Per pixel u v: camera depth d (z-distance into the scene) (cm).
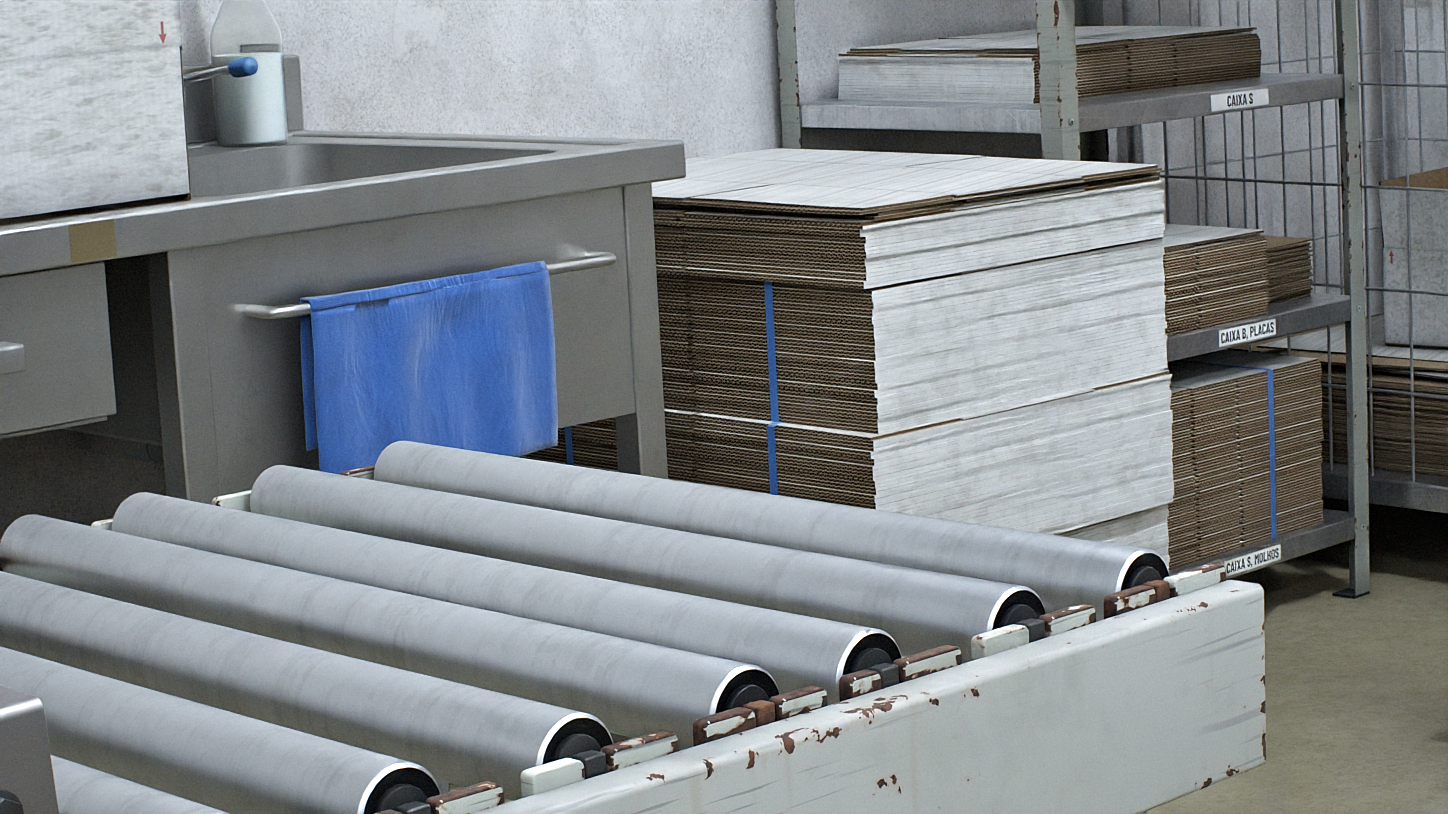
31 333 272.1
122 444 345.3
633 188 319.0
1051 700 131.9
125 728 122.0
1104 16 474.0
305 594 142.8
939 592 136.5
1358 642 417.5
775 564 143.9
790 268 339.1
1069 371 355.7
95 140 279.5
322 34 372.7
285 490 171.0
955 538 147.5
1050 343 353.2
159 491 361.6
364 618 139.1
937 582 137.2
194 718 119.9
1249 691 141.9
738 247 344.8
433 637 135.4
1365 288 445.2
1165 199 487.8
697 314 351.9
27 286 271.5
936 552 147.8
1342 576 457.1
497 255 307.8
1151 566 141.7
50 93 275.6
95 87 279.0
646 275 321.3
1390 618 429.7
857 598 139.4
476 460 173.7
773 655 130.2
